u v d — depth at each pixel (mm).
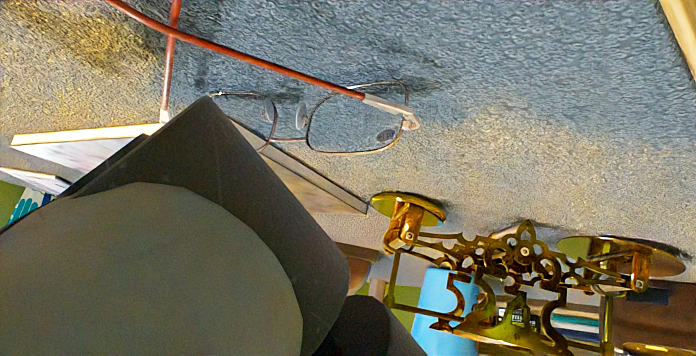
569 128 234
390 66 208
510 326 359
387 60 204
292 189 385
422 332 640
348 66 214
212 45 165
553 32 171
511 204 358
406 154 300
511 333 358
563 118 226
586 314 2469
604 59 181
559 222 379
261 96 251
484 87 211
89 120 347
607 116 218
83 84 288
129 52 240
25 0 215
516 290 427
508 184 319
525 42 178
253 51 217
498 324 359
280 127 295
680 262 387
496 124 242
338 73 221
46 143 385
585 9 159
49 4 214
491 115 234
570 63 186
